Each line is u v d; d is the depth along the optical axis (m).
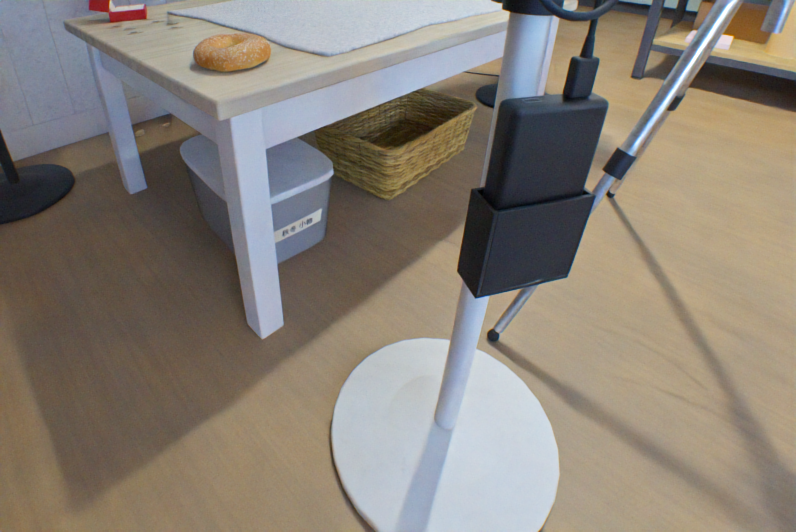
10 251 0.765
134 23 0.727
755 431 0.463
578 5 3.126
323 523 0.406
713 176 0.978
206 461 0.458
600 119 0.249
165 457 0.460
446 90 1.496
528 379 0.543
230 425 0.495
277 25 0.664
